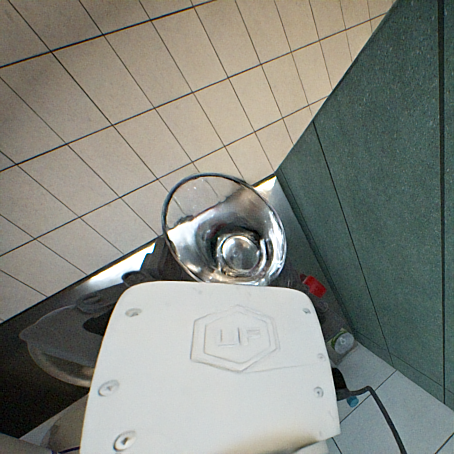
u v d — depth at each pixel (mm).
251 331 90
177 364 69
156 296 83
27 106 665
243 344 85
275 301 109
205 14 772
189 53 791
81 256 866
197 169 942
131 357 66
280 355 87
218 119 908
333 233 420
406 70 155
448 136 161
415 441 502
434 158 179
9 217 735
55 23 633
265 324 96
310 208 431
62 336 79
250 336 87
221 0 777
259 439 64
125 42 709
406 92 164
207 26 786
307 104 1055
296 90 1008
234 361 78
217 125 914
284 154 1095
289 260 164
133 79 749
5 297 806
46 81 664
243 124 959
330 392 88
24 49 625
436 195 198
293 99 1017
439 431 495
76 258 861
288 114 1032
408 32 141
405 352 519
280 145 1069
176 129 855
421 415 541
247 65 885
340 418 642
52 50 649
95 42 680
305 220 492
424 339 398
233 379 72
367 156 233
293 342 95
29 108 668
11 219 739
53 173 744
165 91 799
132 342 69
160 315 79
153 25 725
